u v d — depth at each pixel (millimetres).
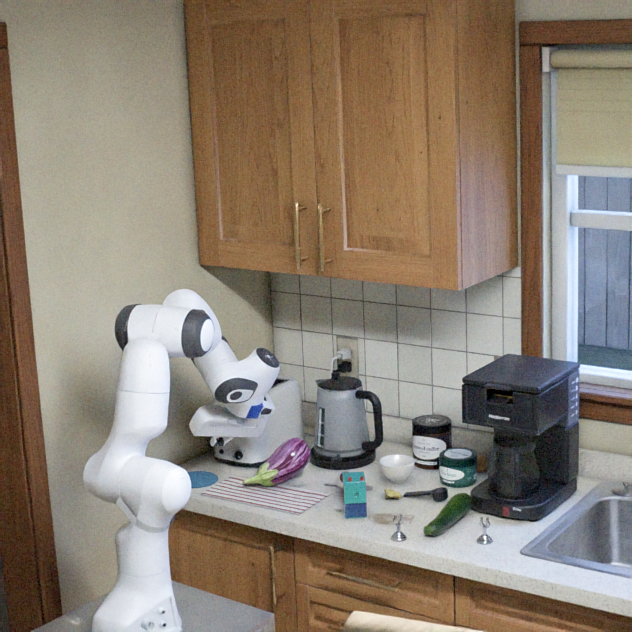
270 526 3057
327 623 3087
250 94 3196
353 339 3563
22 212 2864
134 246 3205
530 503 2947
